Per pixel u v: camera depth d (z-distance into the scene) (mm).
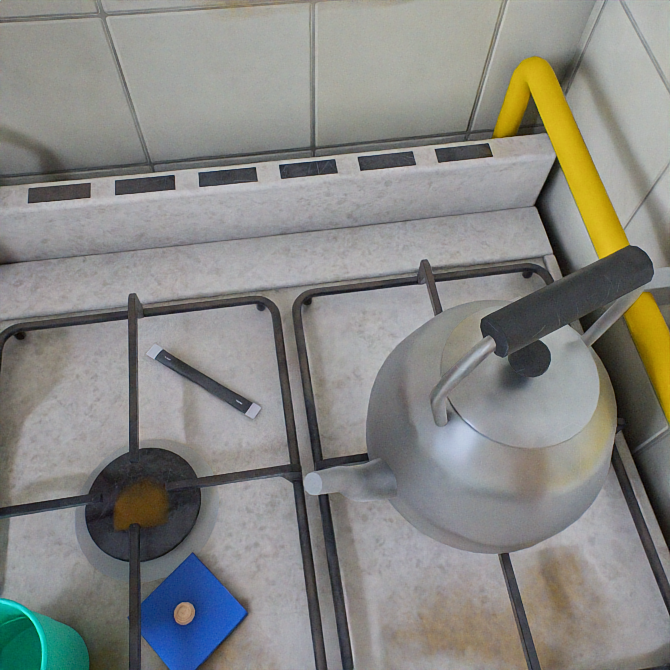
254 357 571
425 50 548
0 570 485
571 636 474
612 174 538
